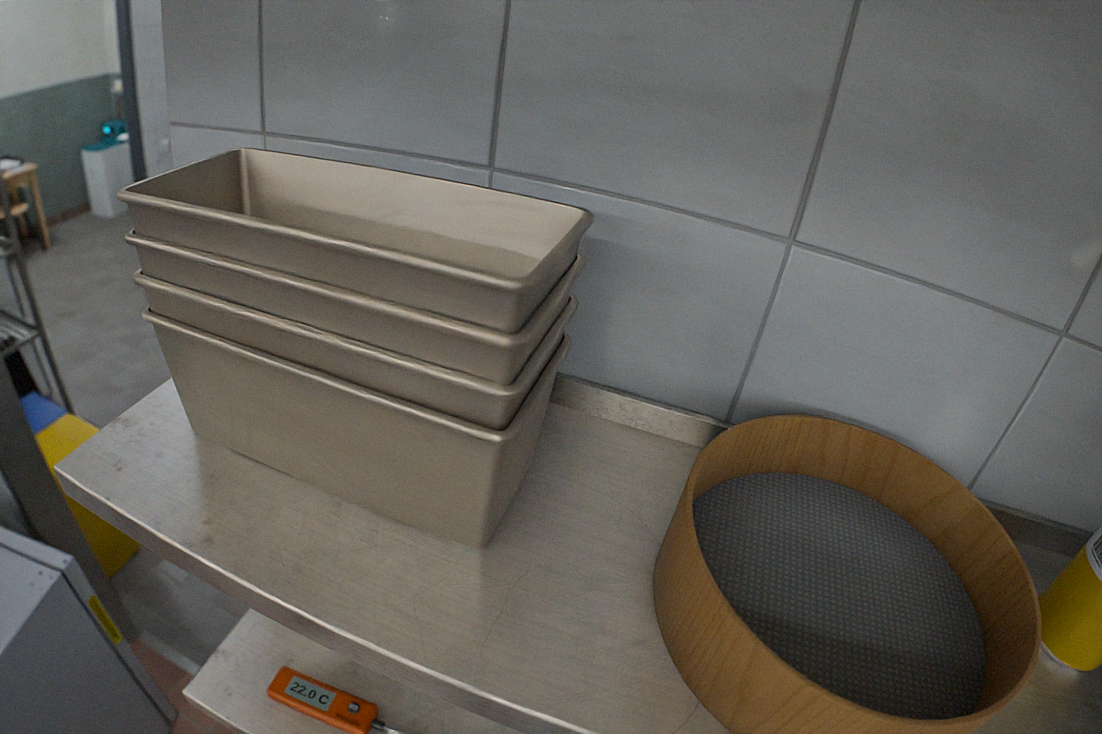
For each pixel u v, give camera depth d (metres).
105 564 1.917
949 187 0.294
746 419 0.423
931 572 0.329
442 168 0.404
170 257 0.292
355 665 0.586
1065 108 0.243
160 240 0.290
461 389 0.268
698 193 0.354
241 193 0.372
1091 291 0.284
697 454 0.431
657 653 0.291
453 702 0.279
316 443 0.330
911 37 0.262
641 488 0.395
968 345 0.334
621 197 0.374
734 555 0.332
